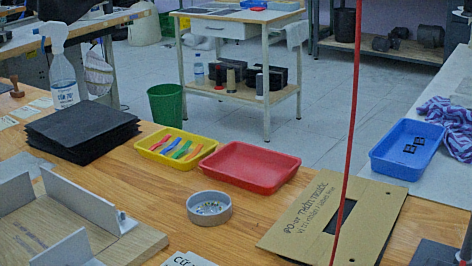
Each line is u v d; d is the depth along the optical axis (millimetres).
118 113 966
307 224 636
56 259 511
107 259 566
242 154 857
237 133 2738
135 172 819
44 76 2698
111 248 587
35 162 856
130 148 911
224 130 2785
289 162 802
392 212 647
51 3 2146
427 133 882
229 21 2435
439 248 555
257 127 2806
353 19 3895
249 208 702
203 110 3099
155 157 841
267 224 661
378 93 3274
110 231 620
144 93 3477
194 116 3009
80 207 652
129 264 562
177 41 2730
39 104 1177
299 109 2852
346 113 2950
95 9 2450
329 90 3364
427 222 635
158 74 3915
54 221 645
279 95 2633
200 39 4550
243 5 2681
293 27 2396
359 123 2796
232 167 816
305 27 2521
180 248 617
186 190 757
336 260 560
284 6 2507
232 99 2641
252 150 845
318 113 2968
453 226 619
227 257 596
